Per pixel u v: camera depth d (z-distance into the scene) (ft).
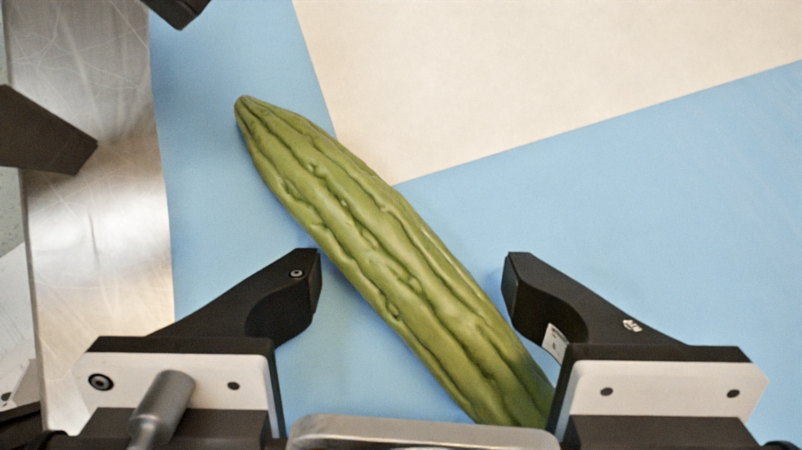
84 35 0.668
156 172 0.639
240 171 0.647
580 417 0.353
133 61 0.667
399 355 0.617
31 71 0.653
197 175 0.642
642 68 0.722
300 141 0.553
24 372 1.745
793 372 0.652
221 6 0.691
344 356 0.612
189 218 0.630
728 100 0.725
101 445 0.335
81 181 0.630
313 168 0.548
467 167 0.673
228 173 0.645
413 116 0.679
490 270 0.647
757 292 0.670
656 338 0.418
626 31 0.732
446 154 0.672
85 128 0.643
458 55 0.703
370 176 0.566
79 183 0.629
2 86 0.295
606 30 0.730
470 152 0.675
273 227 0.636
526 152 0.684
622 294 0.655
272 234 0.634
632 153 0.696
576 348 0.359
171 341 0.357
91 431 0.334
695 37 0.740
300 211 0.545
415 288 0.515
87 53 0.664
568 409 0.357
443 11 0.715
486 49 0.708
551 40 0.720
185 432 0.335
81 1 0.678
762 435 0.633
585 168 0.686
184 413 0.349
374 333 0.620
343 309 0.623
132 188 0.633
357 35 0.697
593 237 0.667
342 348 0.613
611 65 0.719
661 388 0.342
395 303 0.515
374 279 0.519
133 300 0.606
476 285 0.543
